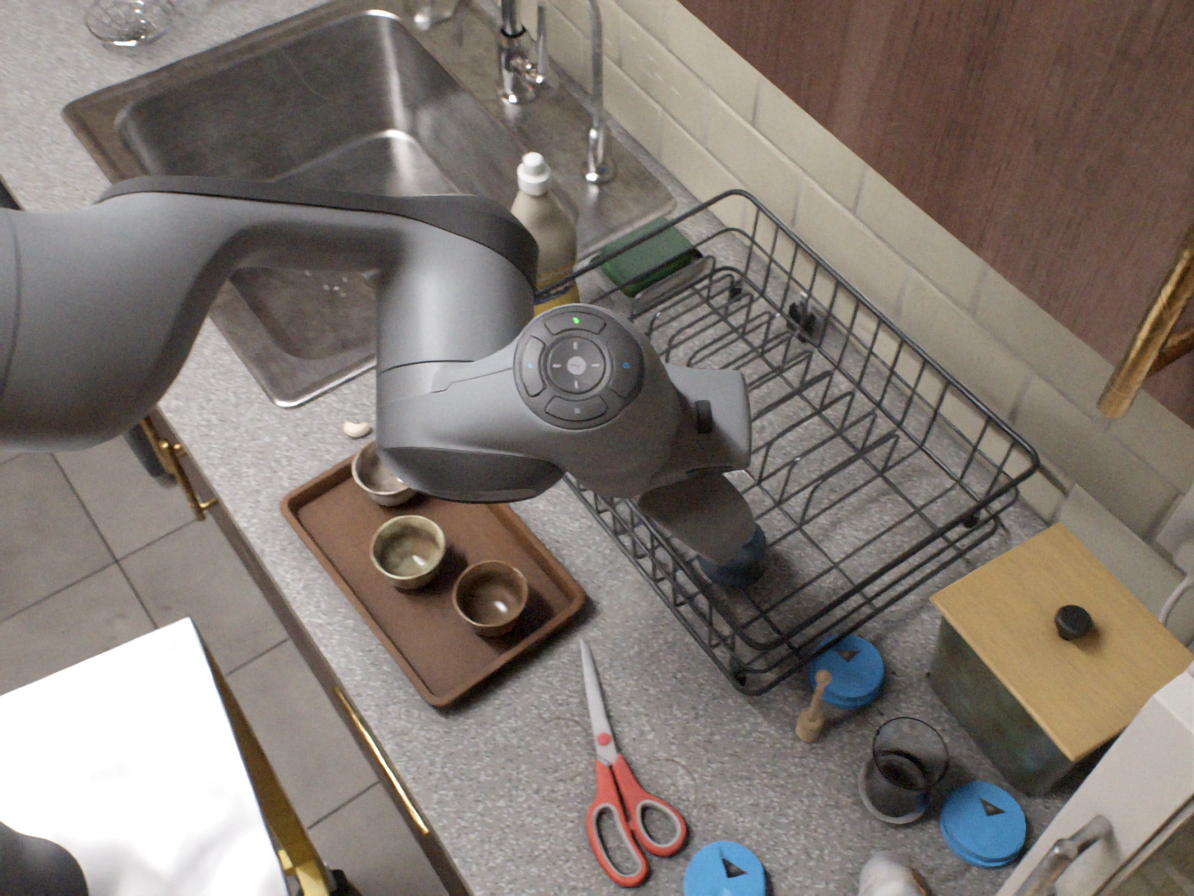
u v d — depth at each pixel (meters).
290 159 1.721
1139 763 0.674
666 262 1.310
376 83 1.721
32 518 2.275
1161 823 0.685
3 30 1.614
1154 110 0.499
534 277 0.785
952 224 0.622
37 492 2.305
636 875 1.019
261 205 0.679
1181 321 0.537
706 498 0.870
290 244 0.696
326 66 1.666
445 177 1.729
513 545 1.198
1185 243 0.460
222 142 1.646
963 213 0.612
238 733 1.398
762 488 1.217
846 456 1.264
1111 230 0.543
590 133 1.433
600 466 0.742
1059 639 1.006
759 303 1.378
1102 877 0.762
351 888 1.913
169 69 1.577
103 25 1.625
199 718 1.191
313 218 0.698
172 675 1.216
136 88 1.559
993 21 0.543
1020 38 0.535
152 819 1.140
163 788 1.155
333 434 1.278
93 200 1.457
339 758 2.024
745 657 1.140
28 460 2.344
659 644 1.147
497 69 1.588
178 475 1.594
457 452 0.729
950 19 0.562
